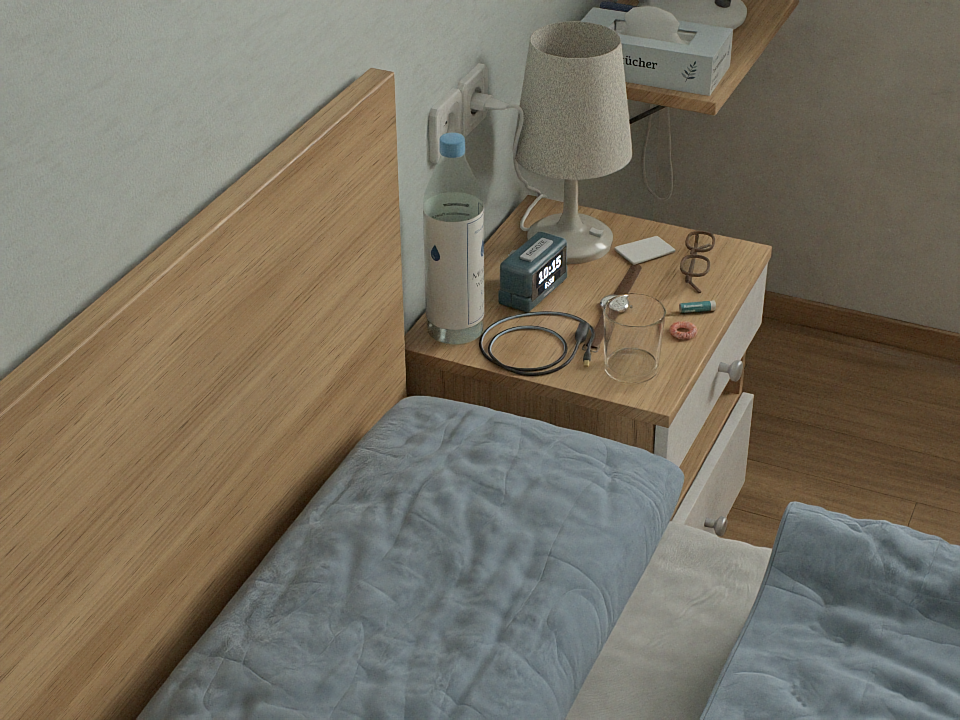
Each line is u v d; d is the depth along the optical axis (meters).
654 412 2.148
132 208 1.636
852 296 3.254
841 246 3.207
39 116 1.469
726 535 2.808
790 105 3.098
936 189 3.065
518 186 2.605
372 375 2.145
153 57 1.609
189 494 1.777
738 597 1.959
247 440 1.870
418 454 1.975
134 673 1.758
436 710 1.645
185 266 1.664
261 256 1.802
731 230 3.289
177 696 1.672
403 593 1.780
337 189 1.932
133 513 1.681
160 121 1.646
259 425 1.889
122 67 1.566
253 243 1.779
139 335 1.615
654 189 3.310
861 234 3.176
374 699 1.652
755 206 3.239
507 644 1.719
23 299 1.509
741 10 2.742
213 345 1.751
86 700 1.681
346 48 1.971
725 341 2.351
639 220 2.548
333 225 1.944
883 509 2.862
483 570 1.799
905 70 2.971
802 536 1.842
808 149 3.129
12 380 1.483
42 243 1.515
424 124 2.225
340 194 1.942
